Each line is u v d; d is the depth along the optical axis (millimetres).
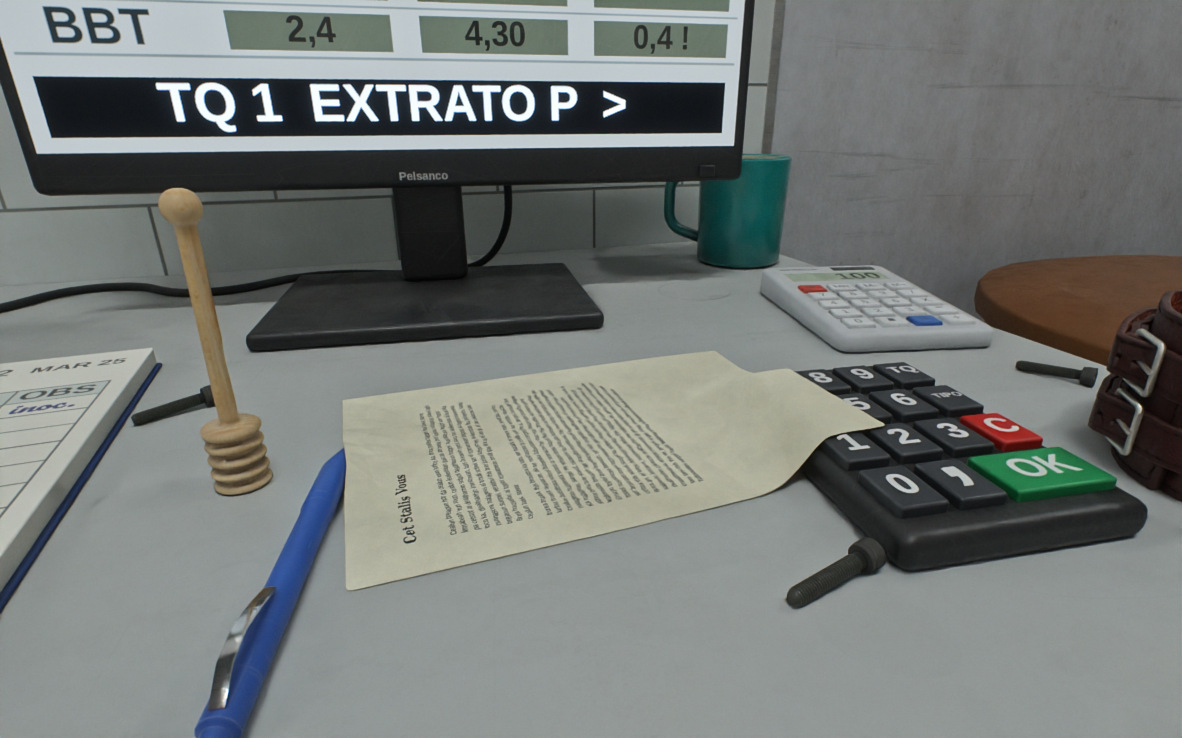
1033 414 306
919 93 744
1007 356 379
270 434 287
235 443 235
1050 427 293
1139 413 243
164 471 258
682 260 624
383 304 438
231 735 142
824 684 162
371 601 189
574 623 181
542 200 651
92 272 552
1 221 520
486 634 177
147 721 152
